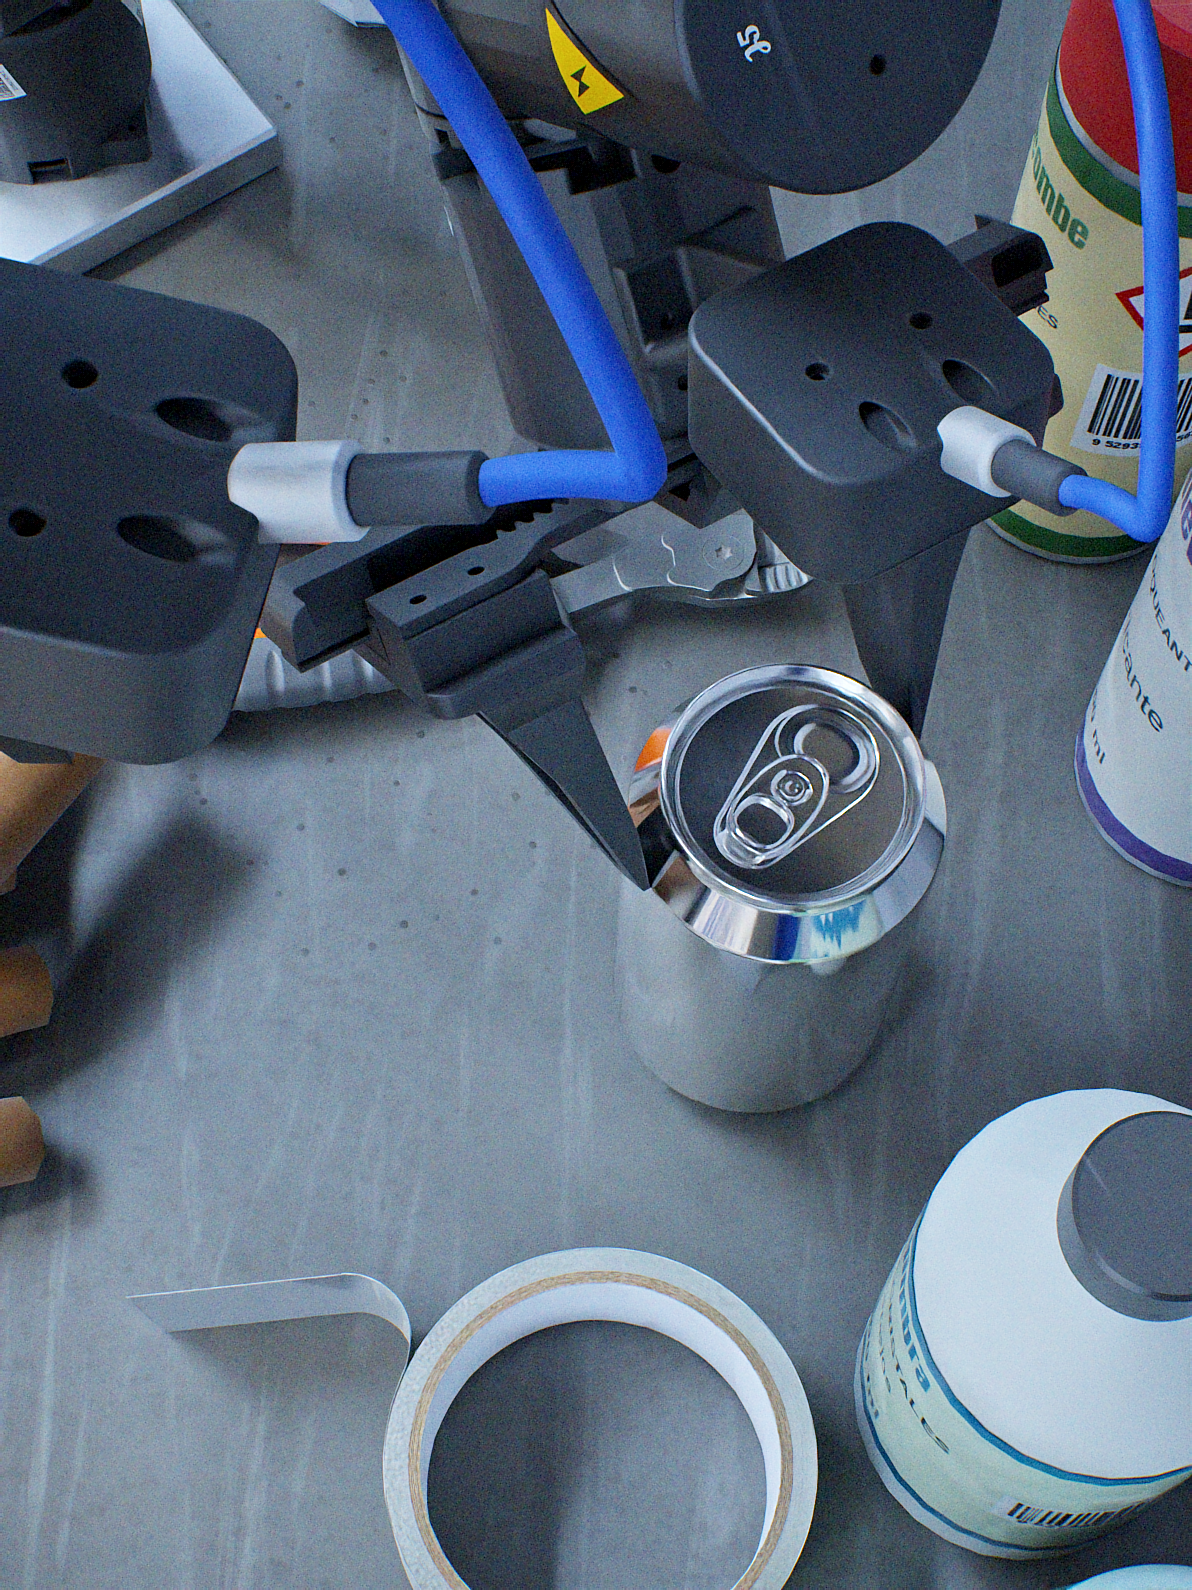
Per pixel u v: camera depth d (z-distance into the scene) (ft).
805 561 1.419
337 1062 2.134
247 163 2.433
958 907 2.203
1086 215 1.928
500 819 2.221
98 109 2.332
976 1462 1.753
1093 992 2.178
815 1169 2.112
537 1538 1.993
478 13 1.412
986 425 1.355
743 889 1.755
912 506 1.396
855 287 1.434
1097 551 2.306
